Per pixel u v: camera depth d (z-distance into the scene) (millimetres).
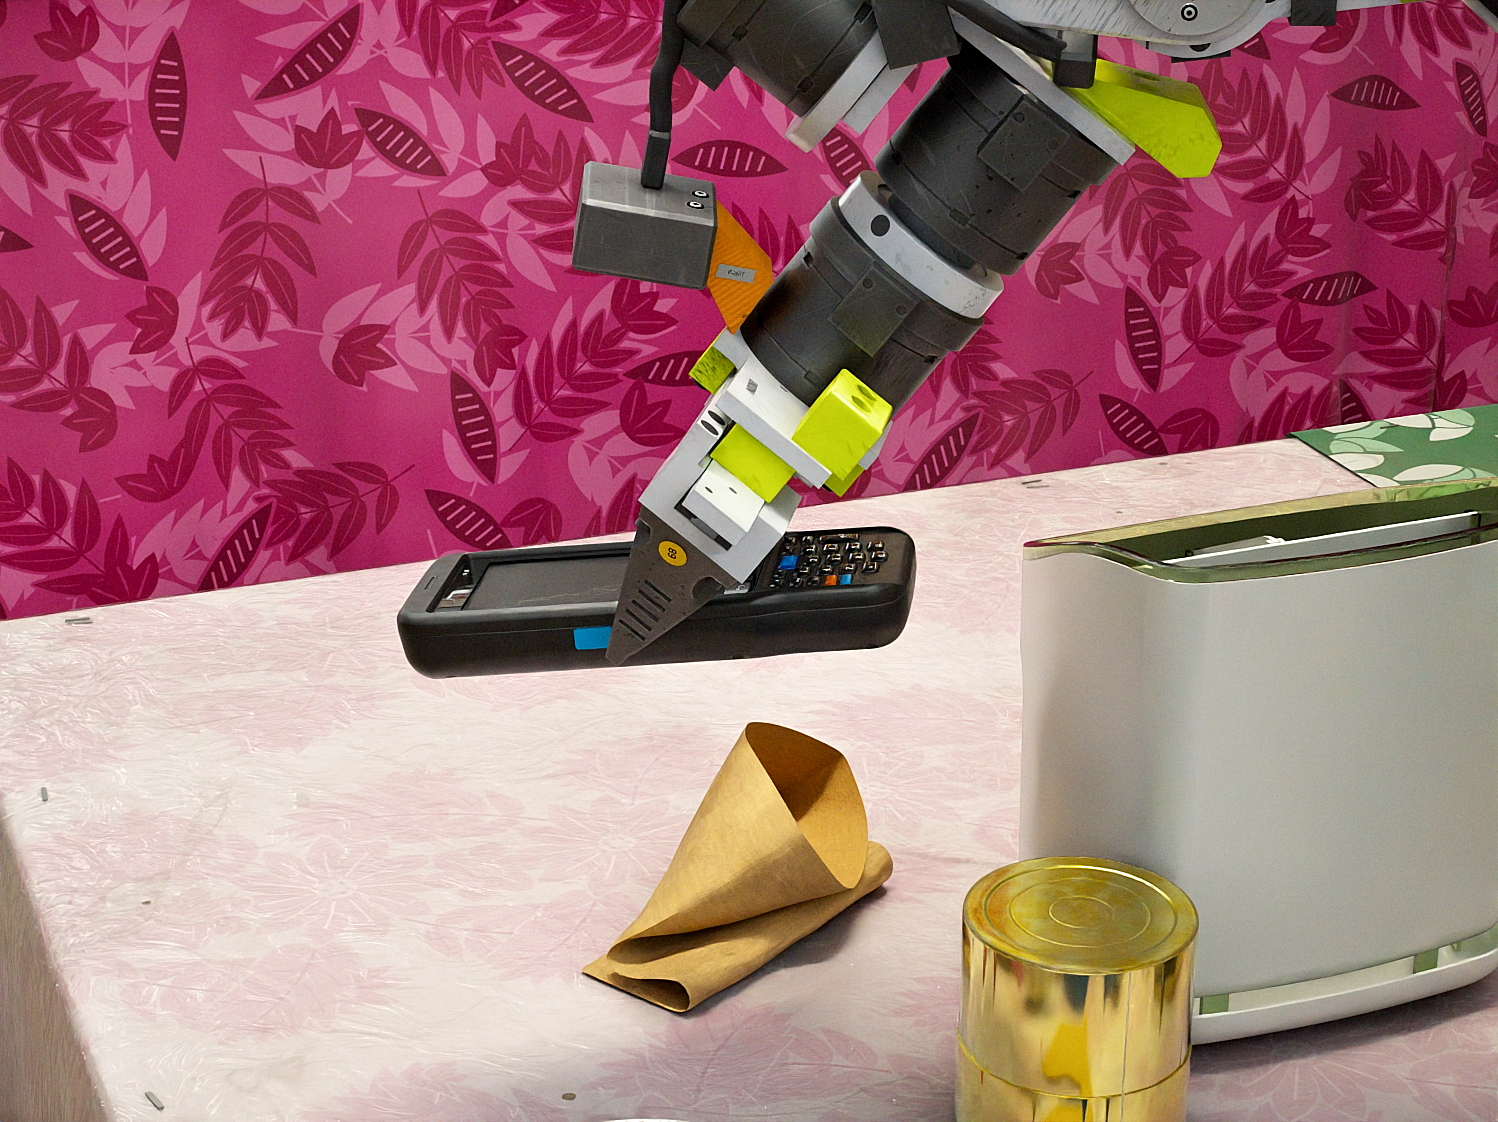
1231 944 1097
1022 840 1166
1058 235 3357
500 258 3124
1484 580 1077
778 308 943
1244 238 3451
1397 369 3570
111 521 3061
